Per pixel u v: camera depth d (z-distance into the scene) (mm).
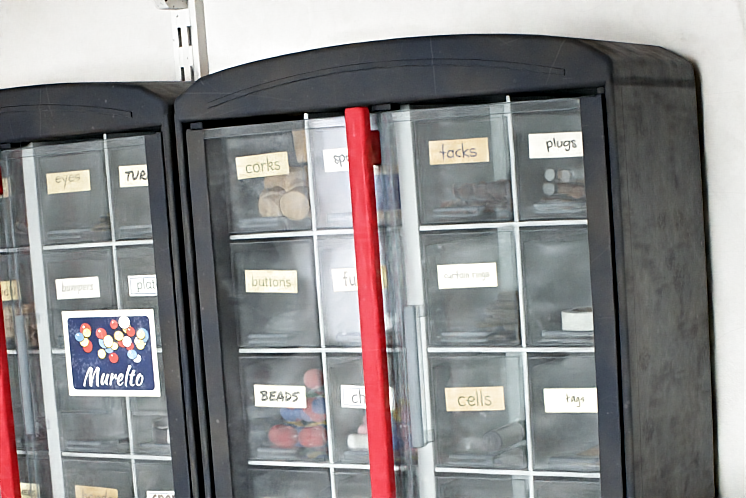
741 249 1107
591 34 1139
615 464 1008
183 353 1174
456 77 1016
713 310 1127
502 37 995
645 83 1006
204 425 1172
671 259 1048
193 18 1309
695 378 1091
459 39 1010
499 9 1174
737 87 1087
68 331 1233
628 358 990
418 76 1030
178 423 1190
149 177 1165
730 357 1126
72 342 1233
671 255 1047
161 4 1289
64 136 1204
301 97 1080
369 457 1080
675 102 1052
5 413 1256
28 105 1211
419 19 1212
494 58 1000
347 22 1246
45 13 1408
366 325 1062
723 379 1132
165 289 1175
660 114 1028
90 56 1389
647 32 1115
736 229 1107
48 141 1275
